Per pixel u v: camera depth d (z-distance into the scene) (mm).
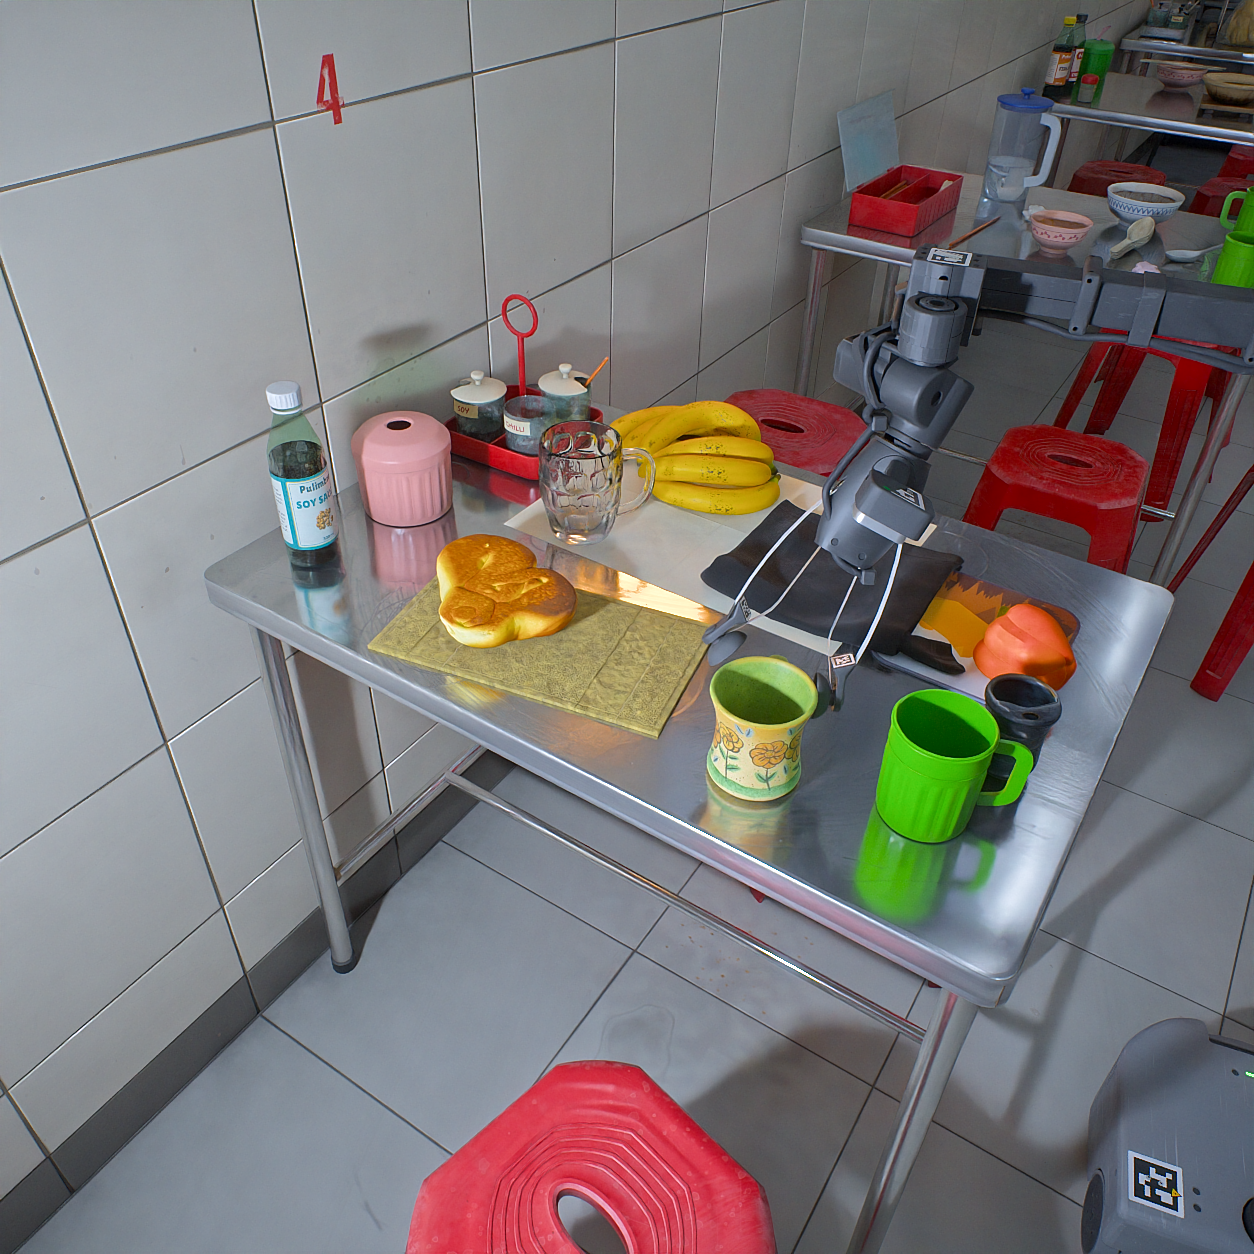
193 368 1060
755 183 1946
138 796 1200
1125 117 3022
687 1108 1454
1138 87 3308
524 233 1428
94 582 1050
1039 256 2024
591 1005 1575
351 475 1309
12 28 812
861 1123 1443
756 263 2070
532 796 1901
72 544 1014
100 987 1256
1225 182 3576
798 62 1925
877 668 1043
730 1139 1422
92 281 939
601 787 919
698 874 1773
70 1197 1344
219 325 1068
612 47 1447
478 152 1299
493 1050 1514
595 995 1588
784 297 2243
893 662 1047
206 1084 1464
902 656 1055
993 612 1117
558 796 1902
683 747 950
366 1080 1475
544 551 1190
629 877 1507
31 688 1032
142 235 963
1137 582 1172
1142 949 1677
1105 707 1006
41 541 988
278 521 1232
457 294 1357
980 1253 1317
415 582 1137
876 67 2225
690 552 1196
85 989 1236
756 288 2110
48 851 1120
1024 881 840
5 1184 1239
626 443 1351
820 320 2470
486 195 1337
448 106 1228
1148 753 2028
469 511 1253
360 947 1644
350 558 1170
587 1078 1015
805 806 897
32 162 860
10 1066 1181
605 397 1763
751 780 883
